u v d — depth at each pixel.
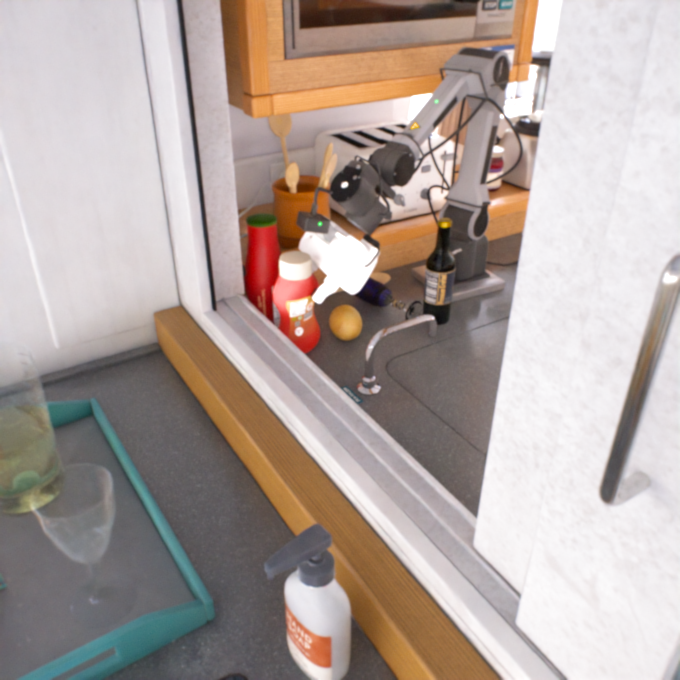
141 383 1.072
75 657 0.613
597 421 0.435
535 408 0.523
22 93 0.883
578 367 0.436
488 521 0.624
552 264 0.465
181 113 0.906
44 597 0.716
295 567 0.761
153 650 0.669
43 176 0.945
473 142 1.235
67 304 1.050
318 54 1.111
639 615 0.452
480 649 0.597
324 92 1.146
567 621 0.522
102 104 0.943
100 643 0.625
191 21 0.891
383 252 1.409
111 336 1.135
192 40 0.903
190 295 1.097
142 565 0.753
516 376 0.532
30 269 1.010
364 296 1.283
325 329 1.219
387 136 1.540
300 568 0.584
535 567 0.538
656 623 0.441
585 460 0.455
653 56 0.334
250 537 0.799
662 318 0.325
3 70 0.860
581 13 0.391
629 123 0.384
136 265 1.083
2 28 0.839
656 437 0.398
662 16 0.324
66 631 0.682
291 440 0.845
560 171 0.437
